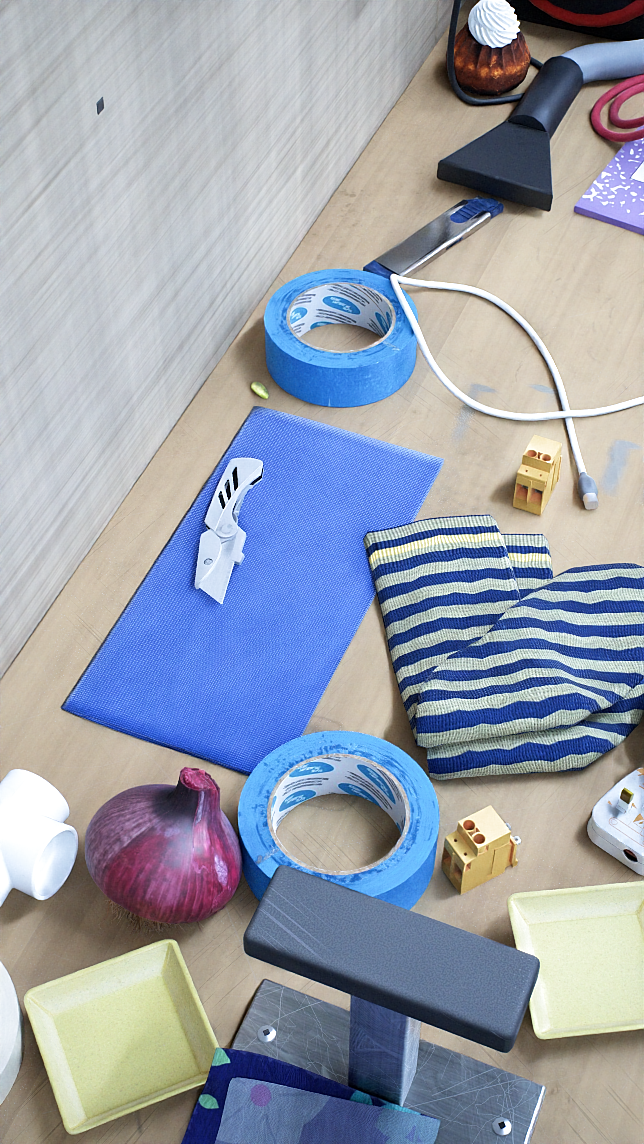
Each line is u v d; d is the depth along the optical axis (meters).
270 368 1.213
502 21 1.415
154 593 1.074
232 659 1.037
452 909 0.922
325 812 0.965
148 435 1.144
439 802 0.969
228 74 1.091
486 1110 0.833
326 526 1.113
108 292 1.014
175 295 1.116
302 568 1.087
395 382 1.198
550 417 1.178
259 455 1.158
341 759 0.946
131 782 0.978
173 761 0.988
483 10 1.418
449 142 1.418
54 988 0.870
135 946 0.907
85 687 1.023
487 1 1.418
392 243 1.325
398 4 1.387
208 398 1.202
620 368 1.225
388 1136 0.820
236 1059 0.836
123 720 1.004
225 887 0.886
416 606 1.051
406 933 0.742
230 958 0.902
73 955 0.903
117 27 0.924
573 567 1.093
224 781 0.979
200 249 1.134
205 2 1.024
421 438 1.175
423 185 1.377
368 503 1.127
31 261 0.909
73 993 0.875
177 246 1.095
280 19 1.149
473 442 1.172
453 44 1.405
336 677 1.031
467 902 0.925
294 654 1.038
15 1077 0.855
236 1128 0.834
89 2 0.885
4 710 1.014
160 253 1.072
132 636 1.050
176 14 0.990
